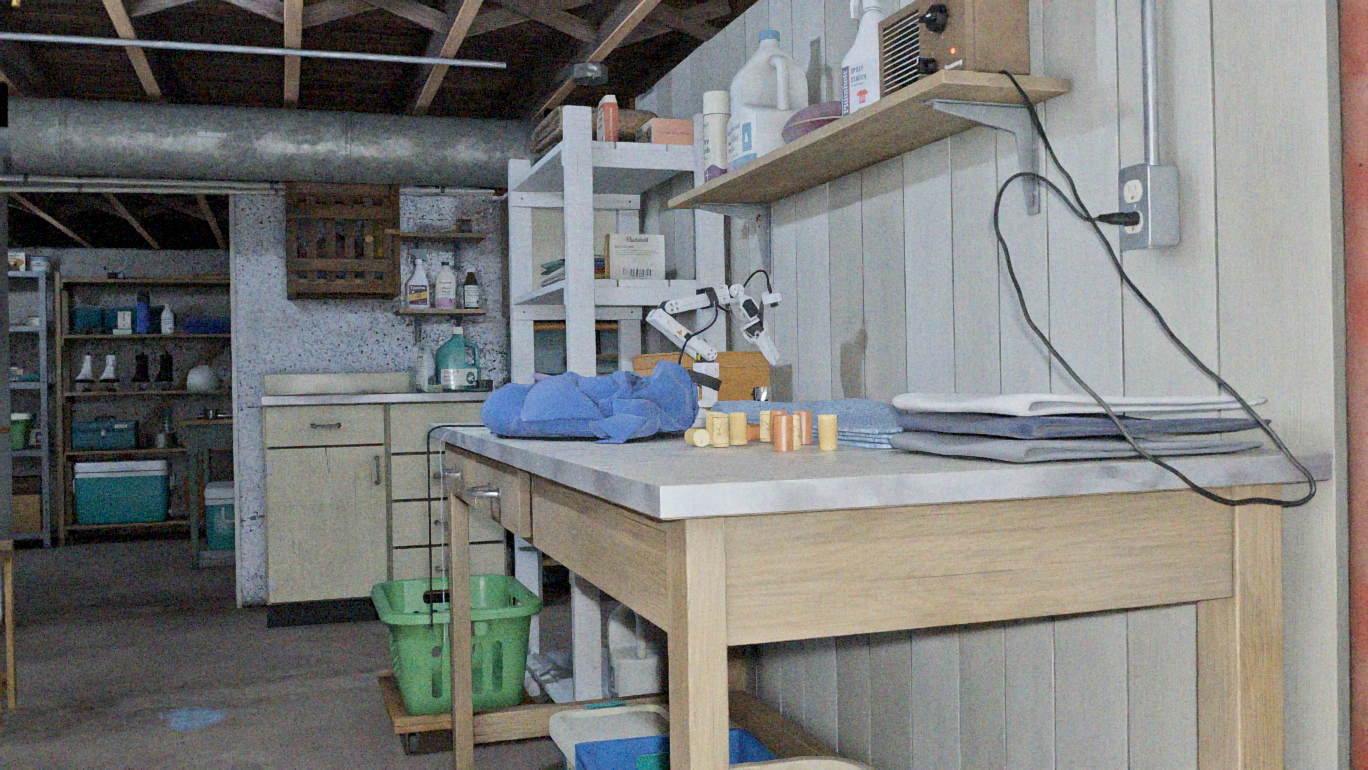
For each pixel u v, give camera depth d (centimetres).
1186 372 150.5
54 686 382.3
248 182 516.2
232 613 502.5
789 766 194.1
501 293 550.6
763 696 287.8
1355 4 123.5
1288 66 134.0
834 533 114.7
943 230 205.7
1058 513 122.7
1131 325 160.2
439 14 313.3
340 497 472.8
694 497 106.0
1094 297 167.5
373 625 473.6
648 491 108.3
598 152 295.8
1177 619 152.7
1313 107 130.8
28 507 714.8
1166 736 154.9
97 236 773.8
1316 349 131.1
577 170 290.2
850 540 115.3
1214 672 132.7
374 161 384.6
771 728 261.9
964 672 201.6
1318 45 130.0
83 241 730.3
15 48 355.9
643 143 299.8
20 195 553.5
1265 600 130.5
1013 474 116.3
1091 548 124.0
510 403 194.2
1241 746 129.4
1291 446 134.7
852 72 202.9
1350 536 126.7
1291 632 135.0
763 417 170.7
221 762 303.1
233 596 543.1
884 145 209.1
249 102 464.1
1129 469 120.6
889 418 199.1
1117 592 125.0
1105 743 166.7
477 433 217.6
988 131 192.0
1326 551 130.3
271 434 464.7
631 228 373.6
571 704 278.0
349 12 309.2
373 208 489.0
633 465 130.6
